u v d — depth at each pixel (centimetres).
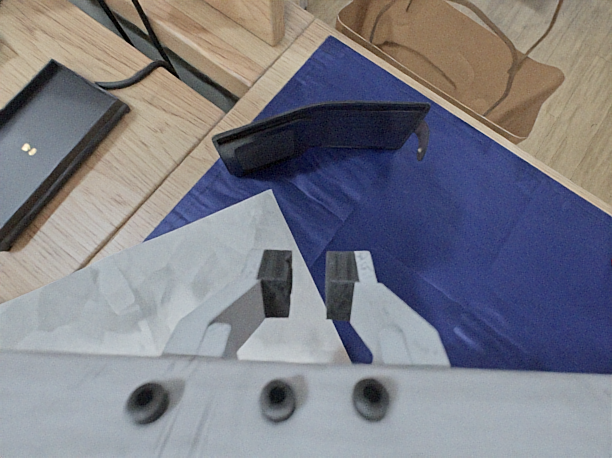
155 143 27.2
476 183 27.4
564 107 137.4
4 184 24.8
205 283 24.3
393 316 7.0
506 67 33.7
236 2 27.8
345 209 26.3
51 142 25.8
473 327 24.4
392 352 6.1
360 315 8.4
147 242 24.6
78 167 26.1
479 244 26.1
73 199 25.7
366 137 25.5
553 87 31.7
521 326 24.6
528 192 27.3
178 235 25.1
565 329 24.7
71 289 23.7
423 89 29.5
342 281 8.2
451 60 37.2
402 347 6.2
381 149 27.8
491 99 38.2
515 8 149.5
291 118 21.5
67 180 26.1
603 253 26.3
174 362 5.3
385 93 29.2
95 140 26.1
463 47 35.0
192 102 28.3
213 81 49.4
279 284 8.4
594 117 136.8
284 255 9.2
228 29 30.3
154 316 23.2
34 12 29.9
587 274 25.8
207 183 26.4
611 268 26.0
